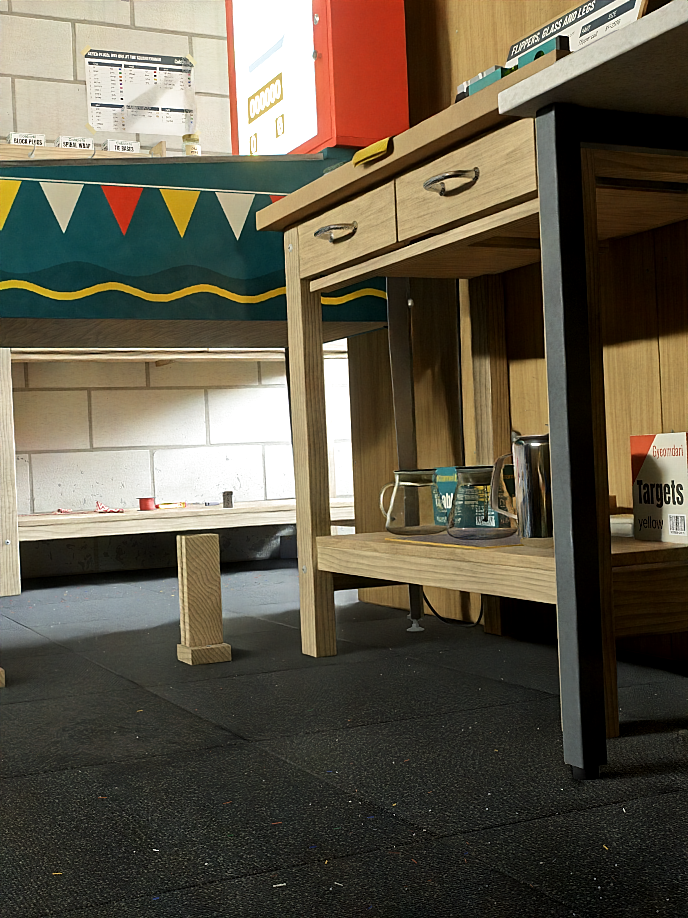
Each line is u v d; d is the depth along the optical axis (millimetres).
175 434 4675
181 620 2367
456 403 2725
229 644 2557
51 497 4469
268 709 1860
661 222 1972
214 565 2357
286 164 2517
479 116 1671
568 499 1374
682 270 2052
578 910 994
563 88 1321
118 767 1536
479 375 2545
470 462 2682
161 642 2632
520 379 2496
